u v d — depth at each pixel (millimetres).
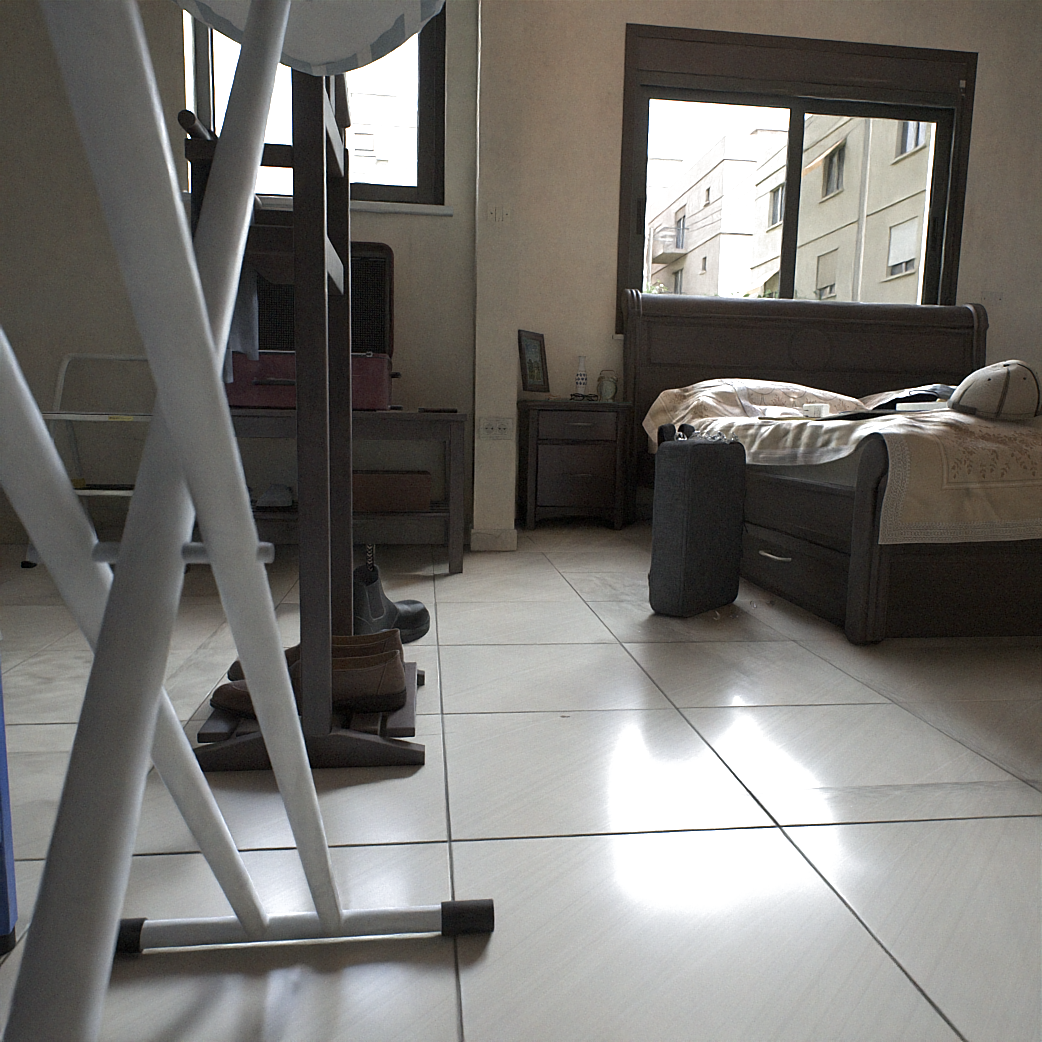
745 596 2267
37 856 877
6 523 2878
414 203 3019
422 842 925
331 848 907
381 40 808
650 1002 676
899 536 1700
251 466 2964
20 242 2769
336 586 1418
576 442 3503
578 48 3665
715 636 1837
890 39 3832
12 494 303
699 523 1976
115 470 2908
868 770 1141
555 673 1548
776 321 3788
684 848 922
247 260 1113
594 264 3805
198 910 789
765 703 1405
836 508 1928
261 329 2847
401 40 803
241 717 1198
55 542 323
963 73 3893
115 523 2923
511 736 1236
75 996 251
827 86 3824
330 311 1354
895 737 1265
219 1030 636
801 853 920
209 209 454
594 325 3844
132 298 250
